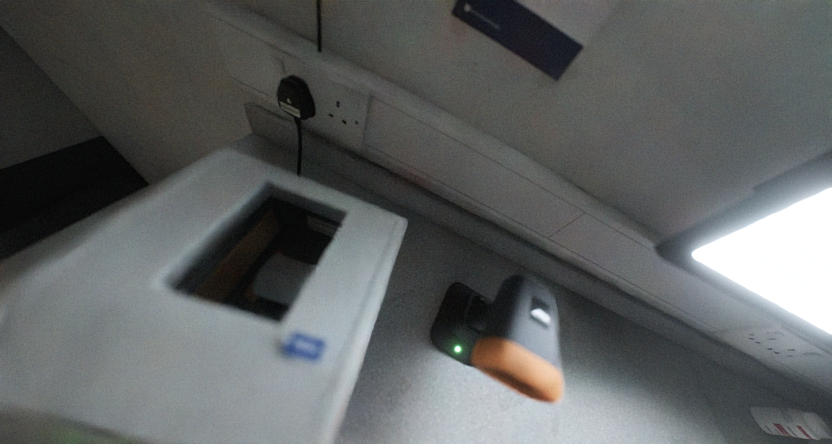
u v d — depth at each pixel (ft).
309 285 0.483
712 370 1.684
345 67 0.890
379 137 1.042
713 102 0.697
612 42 0.672
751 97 0.659
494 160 0.956
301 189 0.620
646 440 1.128
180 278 0.592
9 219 1.805
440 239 1.432
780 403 1.770
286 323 0.426
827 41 0.538
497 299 0.724
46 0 1.150
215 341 0.374
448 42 0.803
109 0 1.046
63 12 1.178
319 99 0.950
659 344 1.628
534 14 0.676
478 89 0.892
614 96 0.771
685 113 0.740
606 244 1.104
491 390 1.004
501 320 0.621
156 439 0.336
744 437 1.393
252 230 0.795
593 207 0.982
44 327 0.321
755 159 0.768
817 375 1.367
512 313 0.625
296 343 0.402
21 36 1.425
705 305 1.205
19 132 1.669
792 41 0.557
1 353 0.306
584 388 1.180
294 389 0.391
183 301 0.384
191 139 1.732
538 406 1.035
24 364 0.310
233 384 0.371
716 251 0.533
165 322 0.362
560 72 0.765
